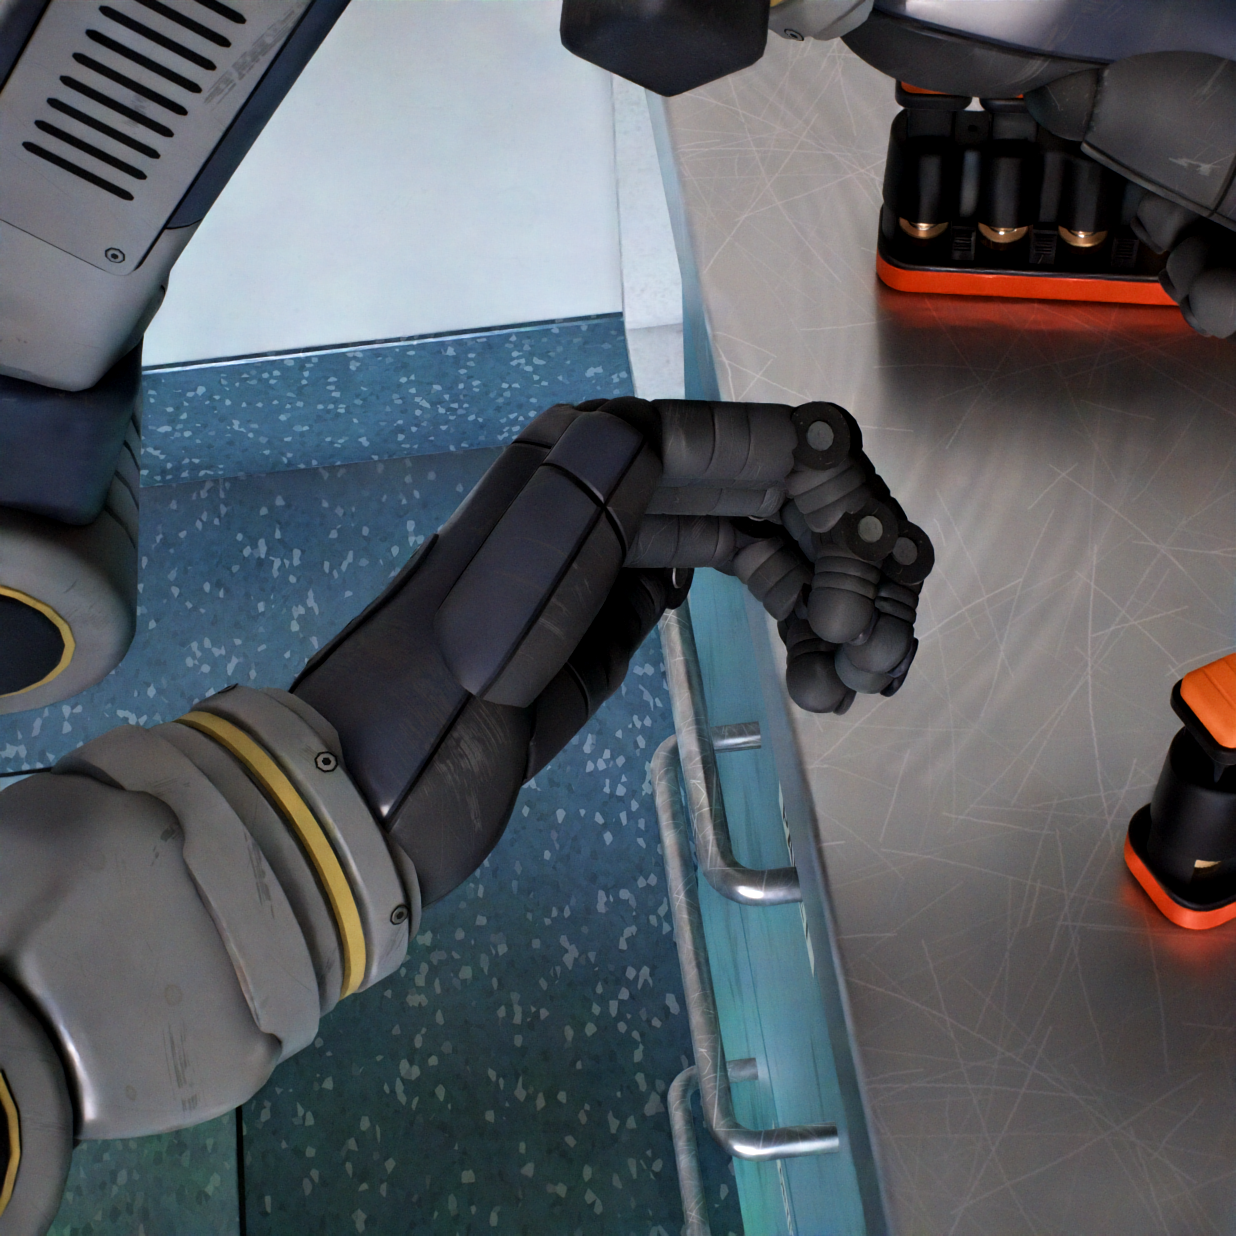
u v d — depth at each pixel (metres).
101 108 0.495
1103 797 0.592
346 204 1.666
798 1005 0.899
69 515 0.609
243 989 0.425
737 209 0.716
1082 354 0.677
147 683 1.747
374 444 1.846
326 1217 1.502
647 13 0.350
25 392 0.563
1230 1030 0.554
